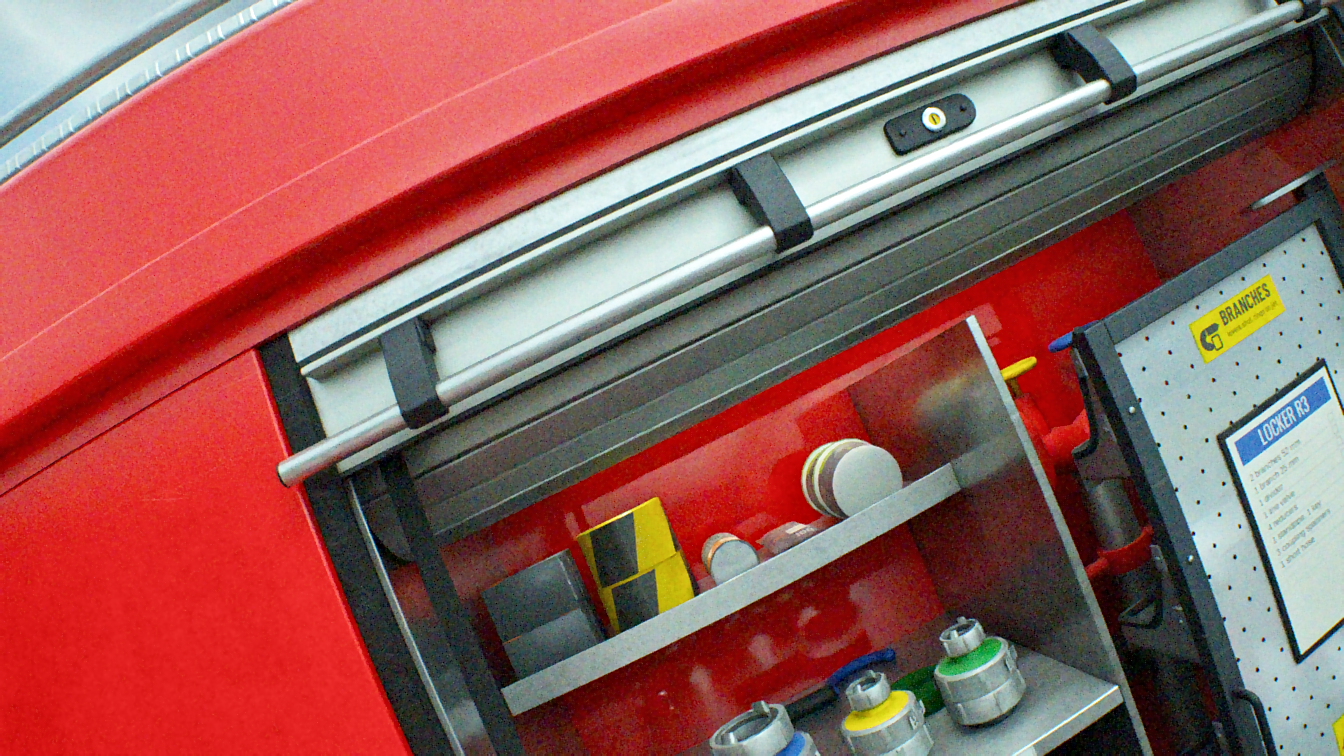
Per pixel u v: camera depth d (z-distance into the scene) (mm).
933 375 878
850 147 671
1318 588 733
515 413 702
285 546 599
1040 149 747
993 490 836
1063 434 1150
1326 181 816
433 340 635
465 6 667
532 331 643
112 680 577
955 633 788
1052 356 1279
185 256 584
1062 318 1289
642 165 659
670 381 726
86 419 608
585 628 921
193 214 636
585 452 738
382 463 645
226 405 613
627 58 614
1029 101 683
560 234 650
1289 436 757
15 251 628
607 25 666
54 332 573
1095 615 702
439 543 756
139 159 643
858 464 942
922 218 736
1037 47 680
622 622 940
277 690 582
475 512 735
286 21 664
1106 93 635
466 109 605
